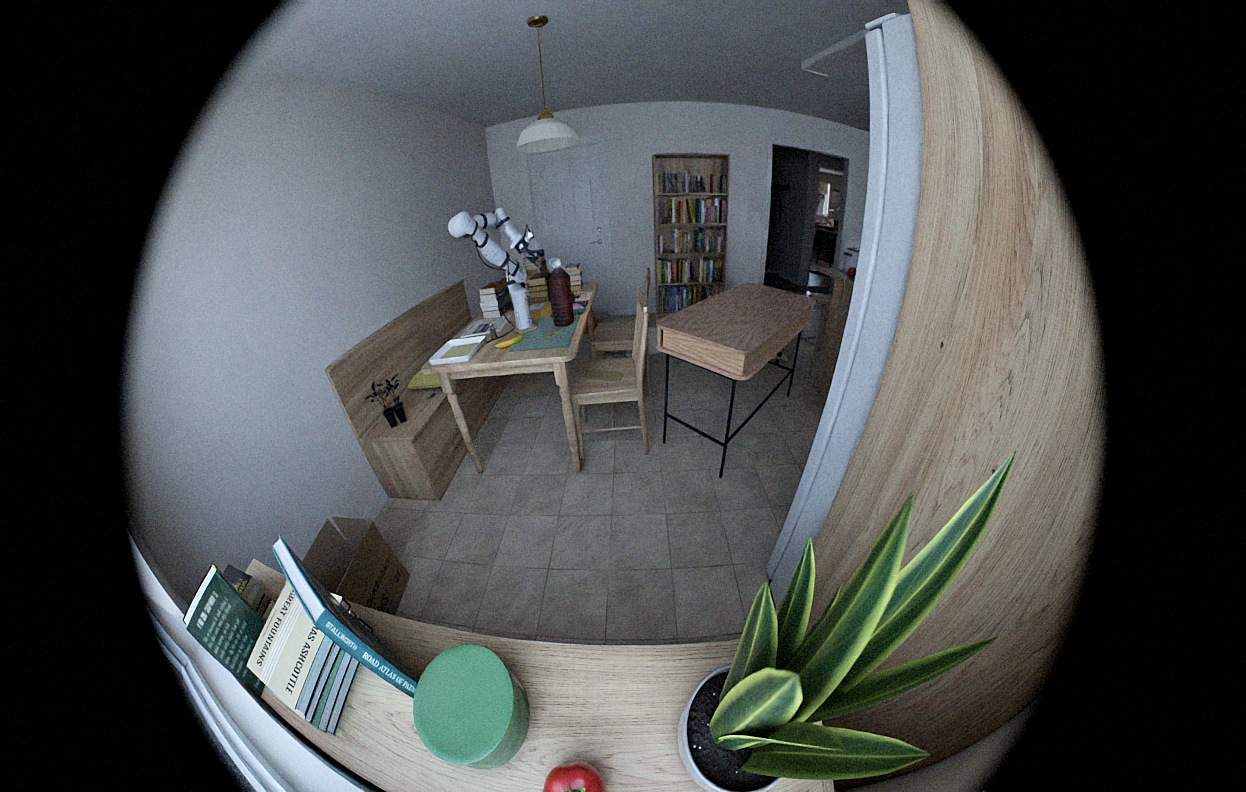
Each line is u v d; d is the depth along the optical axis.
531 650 0.480
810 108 2.506
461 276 2.886
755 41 1.379
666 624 1.192
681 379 2.760
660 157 3.188
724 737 0.231
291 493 1.112
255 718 0.234
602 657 0.468
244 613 0.327
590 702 0.412
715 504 1.660
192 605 0.205
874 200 0.494
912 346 0.436
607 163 3.325
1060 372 0.132
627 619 1.224
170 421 0.447
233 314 0.764
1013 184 0.143
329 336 1.390
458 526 1.659
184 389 0.524
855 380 0.657
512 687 0.361
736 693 0.167
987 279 0.246
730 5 1.017
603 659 0.465
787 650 0.217
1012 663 0.142
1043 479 0.163
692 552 1.448
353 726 0.332
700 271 3.693
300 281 1.146
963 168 0.230
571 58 1.738
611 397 1.808
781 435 2.053
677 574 1.367
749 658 0.195
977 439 0.295
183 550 0.444
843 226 3.431
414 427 1.638
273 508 0.991
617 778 0.323
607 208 3.595
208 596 0.246
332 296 1.387
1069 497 0.110
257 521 0.886
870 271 0.560
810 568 0.184
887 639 0.139
